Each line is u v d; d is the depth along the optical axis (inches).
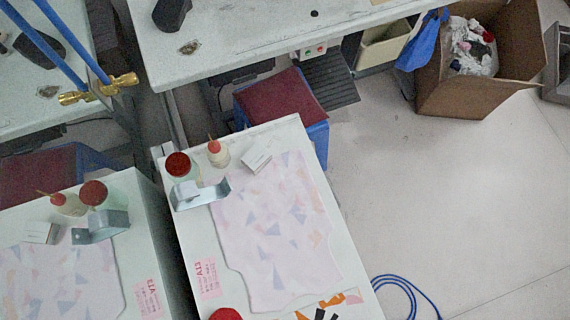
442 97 62.60
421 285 59.13
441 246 61.24
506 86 56.07
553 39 70.66
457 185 64.86
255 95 49.12
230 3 40.81
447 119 69.27
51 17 20.96
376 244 61.34
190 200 32.25
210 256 32.25
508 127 68.76
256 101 48.82
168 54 38.49
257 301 30.87
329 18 40.15
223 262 32.10
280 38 39.22
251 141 36.00
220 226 33.04
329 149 67.11
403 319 57.39
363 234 61.90
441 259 60.52
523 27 58.64
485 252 60.92
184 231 33.00
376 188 64.63
